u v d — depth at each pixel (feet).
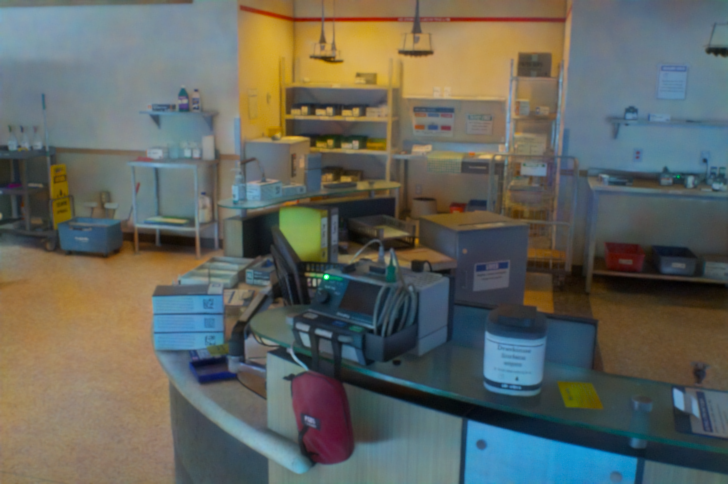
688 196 18.044
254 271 10.905
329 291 5.768
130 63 22.928
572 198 20.255
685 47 18.999
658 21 19.023
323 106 26.202
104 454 10.742
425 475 5.456
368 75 25.629
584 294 19.179
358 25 26.149
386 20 25.869
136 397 12.671
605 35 19.416
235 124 22.510
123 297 18.284
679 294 19.292
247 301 10.098
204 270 11.593
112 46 22.953
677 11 18.859
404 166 26.600
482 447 5.117
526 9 24.660
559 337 5.948
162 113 22.175
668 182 18.672
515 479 5.070
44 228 22.629
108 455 10.717
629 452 4.721
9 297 18.096
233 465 7.114
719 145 19.313
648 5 18.998
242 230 12.015
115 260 21.849
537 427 5.055
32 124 24.274
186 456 8.276
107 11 22.737
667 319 17.255
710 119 19.229
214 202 23.019
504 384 4.940
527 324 4.821
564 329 5.911
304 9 26.493
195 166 21.356
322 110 25.578
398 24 25.802
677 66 19.135
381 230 13.012
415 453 5.469
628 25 19.223
